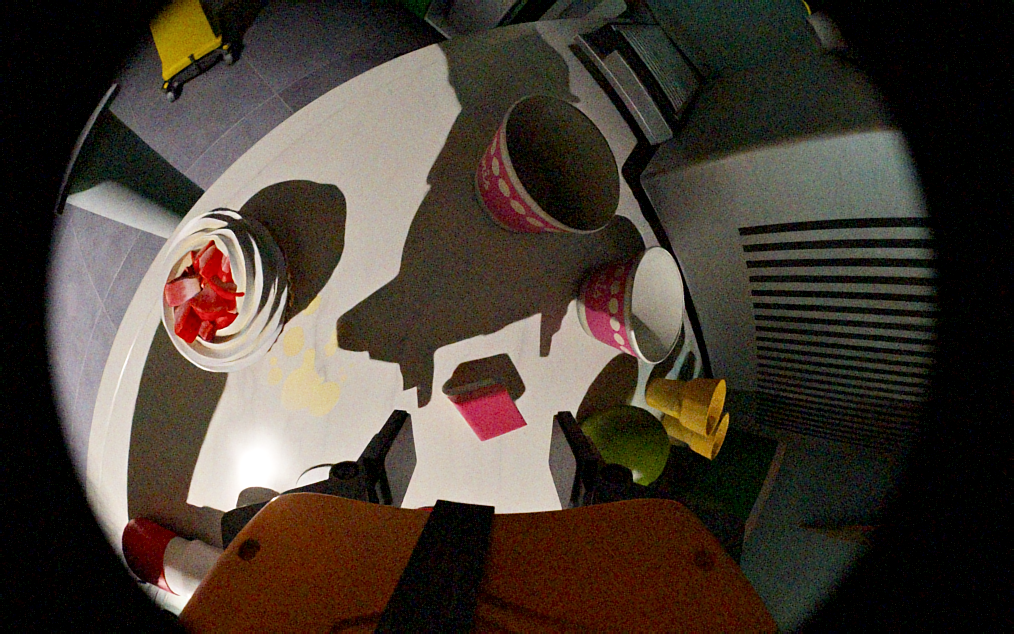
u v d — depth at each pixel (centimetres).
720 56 54.1
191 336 5.6
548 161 16.6
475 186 15.1
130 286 41.7
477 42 15.0
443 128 14.5
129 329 6.0
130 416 5.5
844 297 8.9
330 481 6.3
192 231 5.9
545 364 18.6
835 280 9.2
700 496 30.1
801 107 7.0
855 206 5.5
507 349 17.2
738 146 10.8
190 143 50.0
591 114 20.5
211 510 7.9
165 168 16.5
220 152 58.8
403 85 13.1
